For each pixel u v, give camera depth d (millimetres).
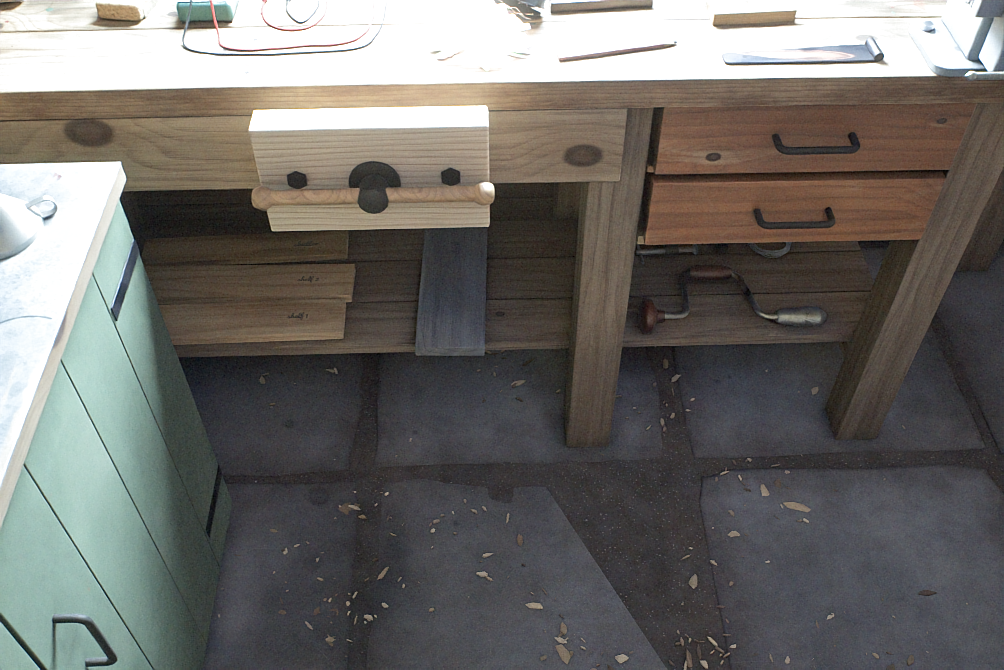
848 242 2049
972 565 1788
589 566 1792
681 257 2018
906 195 1478
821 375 2094
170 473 1442
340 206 1308
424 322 1860
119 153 1348
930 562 1792
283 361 2122
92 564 1148
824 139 1396
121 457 1249
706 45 1346
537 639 1695
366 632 1701
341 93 1290
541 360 2125
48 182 1207
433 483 1912
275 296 1914
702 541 1824
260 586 1759
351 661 1667
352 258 2015
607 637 1698
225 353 1855
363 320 1897
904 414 2023
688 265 2002
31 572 993
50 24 1384
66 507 1080
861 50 1331
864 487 1903
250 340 1854
